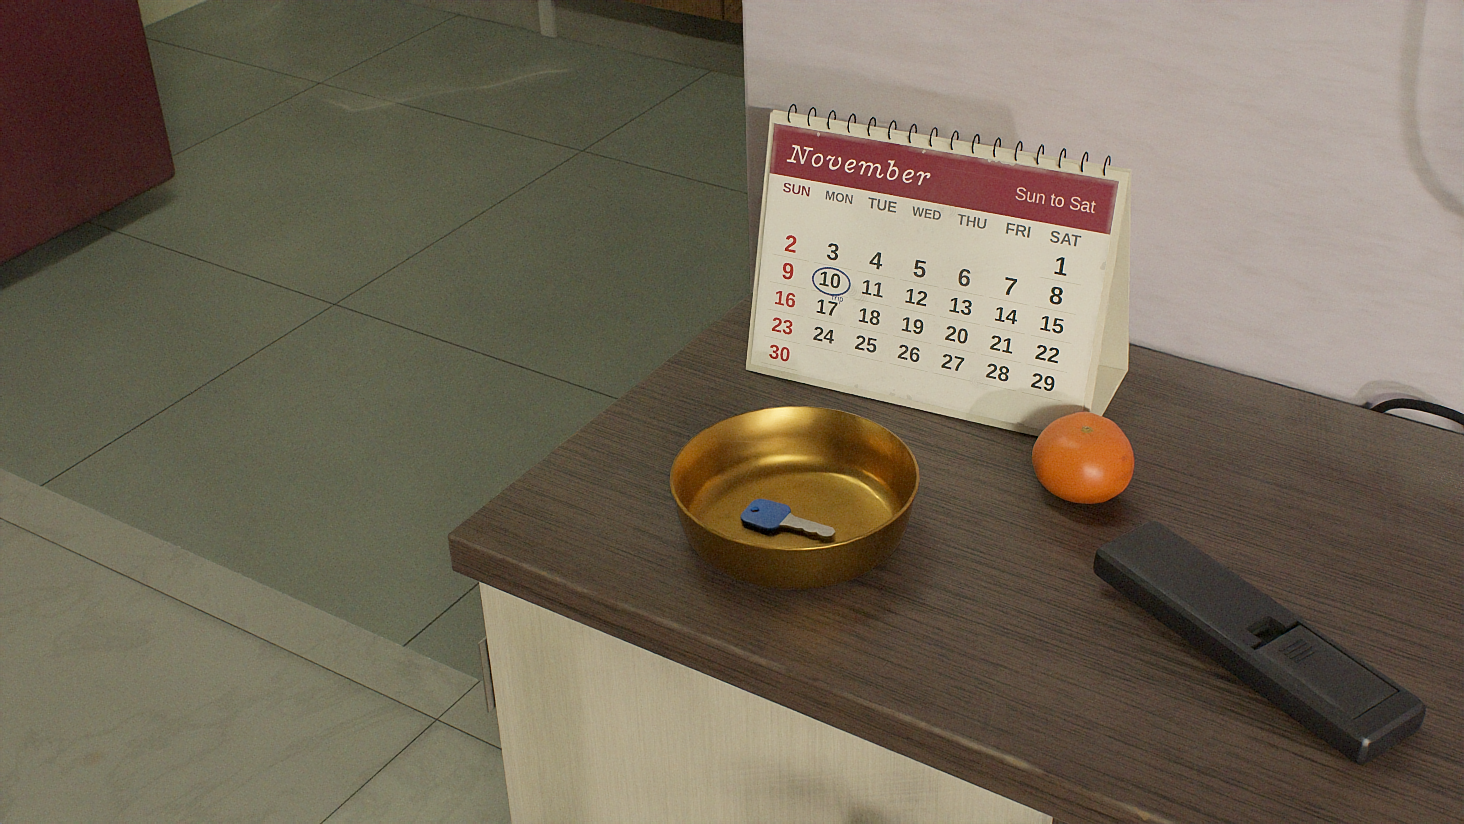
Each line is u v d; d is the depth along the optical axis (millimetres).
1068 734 807
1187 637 845
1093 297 967
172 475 2099
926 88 1094
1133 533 889
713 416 1031
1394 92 939
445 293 2441
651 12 3064
